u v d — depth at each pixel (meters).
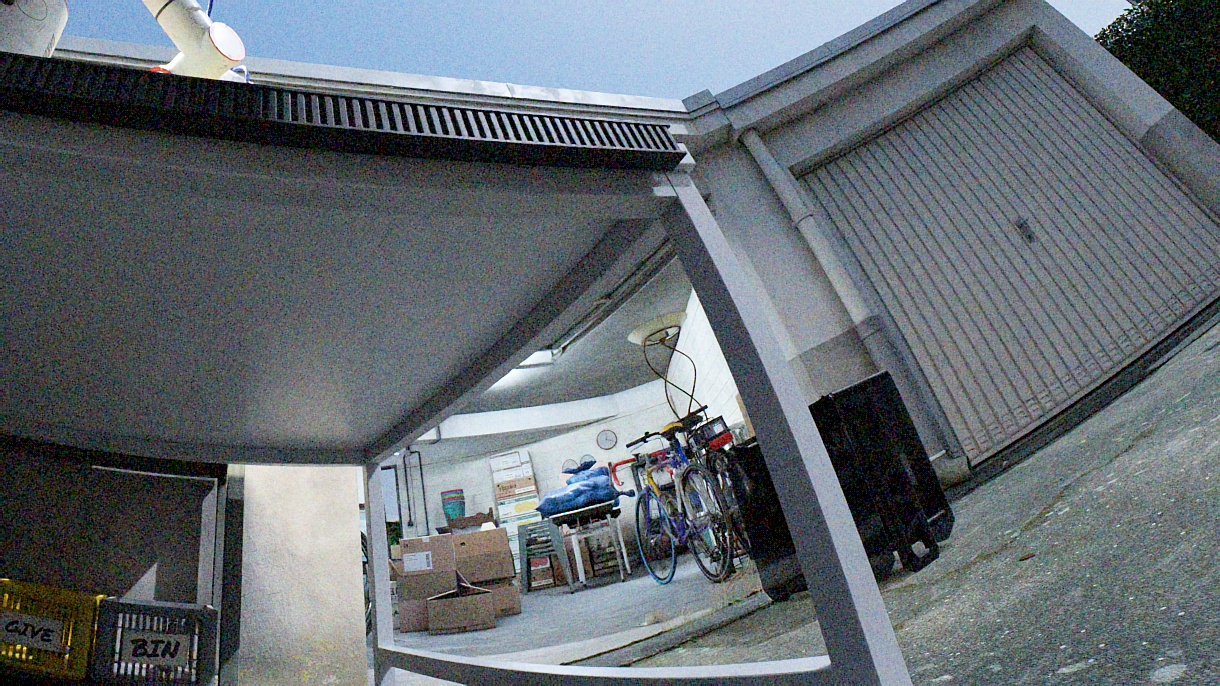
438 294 0.678
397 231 0.583
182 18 0.955
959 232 1.774
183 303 0.697
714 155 2.941
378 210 0.494
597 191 0.493
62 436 1.170
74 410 1.075
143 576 1.275
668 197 0.496
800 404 0.306
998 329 1.332
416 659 0.692
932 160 2.118
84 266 0.647
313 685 1.046
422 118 0.490
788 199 2.413
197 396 0.952
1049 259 1.293
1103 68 1.398
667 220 0.505
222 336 0.762
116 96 0.465
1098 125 1.366
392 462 6.774
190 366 0.847
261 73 2.894
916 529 0.614
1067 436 0.631
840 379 1.710
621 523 4.740
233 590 1.000
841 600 0.177
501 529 3.607
